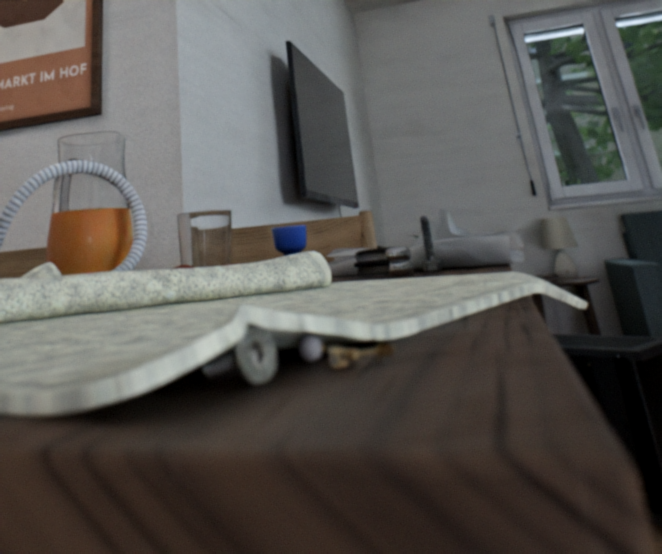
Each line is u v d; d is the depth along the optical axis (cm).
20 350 20.2
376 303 26.3
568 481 7.7
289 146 245.6
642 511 7.5
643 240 354.0
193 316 27.7
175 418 11.3
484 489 8.0
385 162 439.7
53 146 166.7
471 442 8.5
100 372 14.1
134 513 9.2
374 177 427.3
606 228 385.0
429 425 9.5
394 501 8.2
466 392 11.4
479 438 8.7
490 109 428.9
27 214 162.6
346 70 404.5
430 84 447.2
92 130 164.5
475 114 430.9
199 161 163.3
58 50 174.9
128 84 165.6
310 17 330.6
